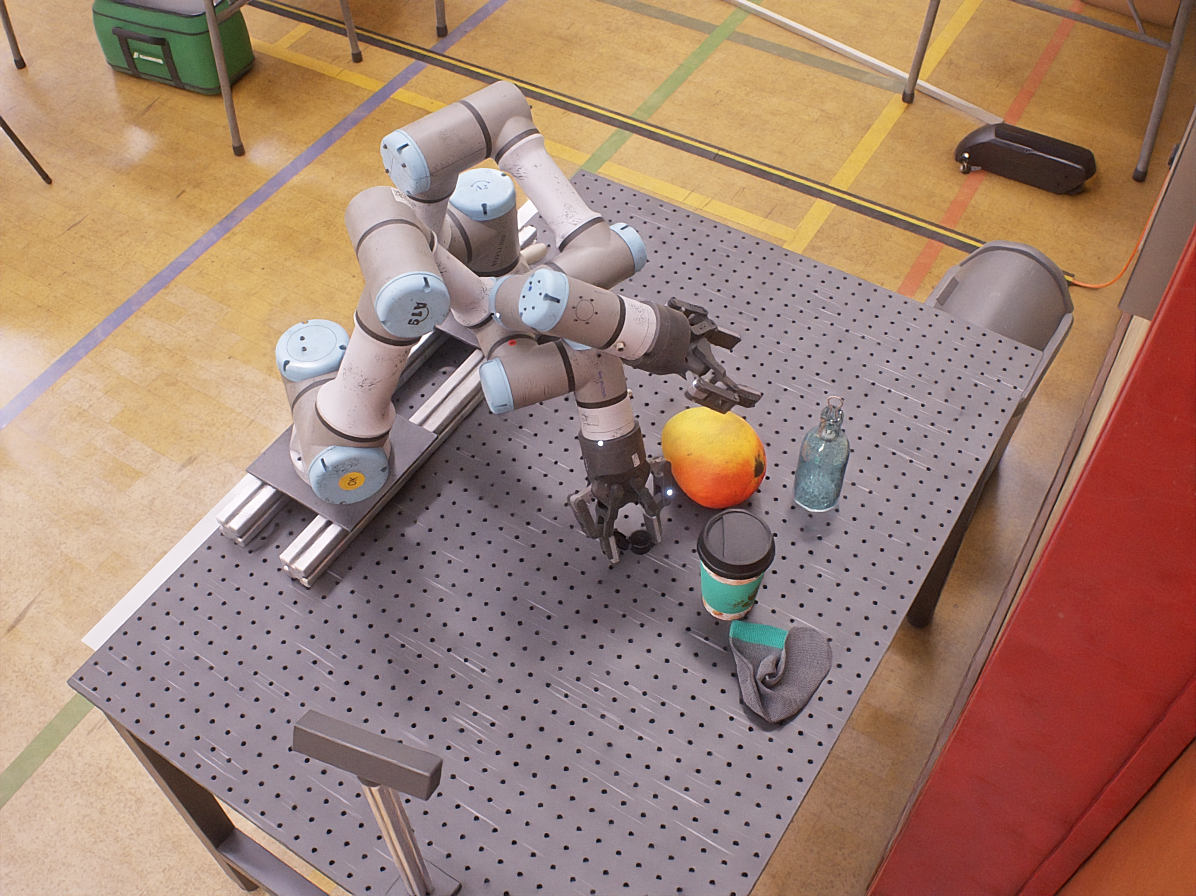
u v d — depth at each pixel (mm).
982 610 2250
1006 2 3667
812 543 1495
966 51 3485
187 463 2538
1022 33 3548
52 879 1950
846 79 3396
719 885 1220
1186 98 3322
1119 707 1053
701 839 1253
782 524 1515
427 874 1175
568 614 1439
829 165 3138
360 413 1287
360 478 1331
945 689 2145
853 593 1446
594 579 1470
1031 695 1115
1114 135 3208
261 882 1728
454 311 1387
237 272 2928
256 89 3446
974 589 2281
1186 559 887
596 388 1367
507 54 3520
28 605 2312
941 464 1570
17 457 2561
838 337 1726
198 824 1687
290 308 2839
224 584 1478
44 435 2601
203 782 1307
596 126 3273
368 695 1374
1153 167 3114
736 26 3589
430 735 1343
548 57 3503
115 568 2366
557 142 3230
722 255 1846
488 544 1508
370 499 1501
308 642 1422
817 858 1951
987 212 3002
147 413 2634
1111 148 3170
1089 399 2378
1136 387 807
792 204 3037
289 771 1314
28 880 1949
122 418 2627
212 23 2943
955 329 1731
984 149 3063
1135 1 3570
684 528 1519
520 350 1355
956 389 1655
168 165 3223
